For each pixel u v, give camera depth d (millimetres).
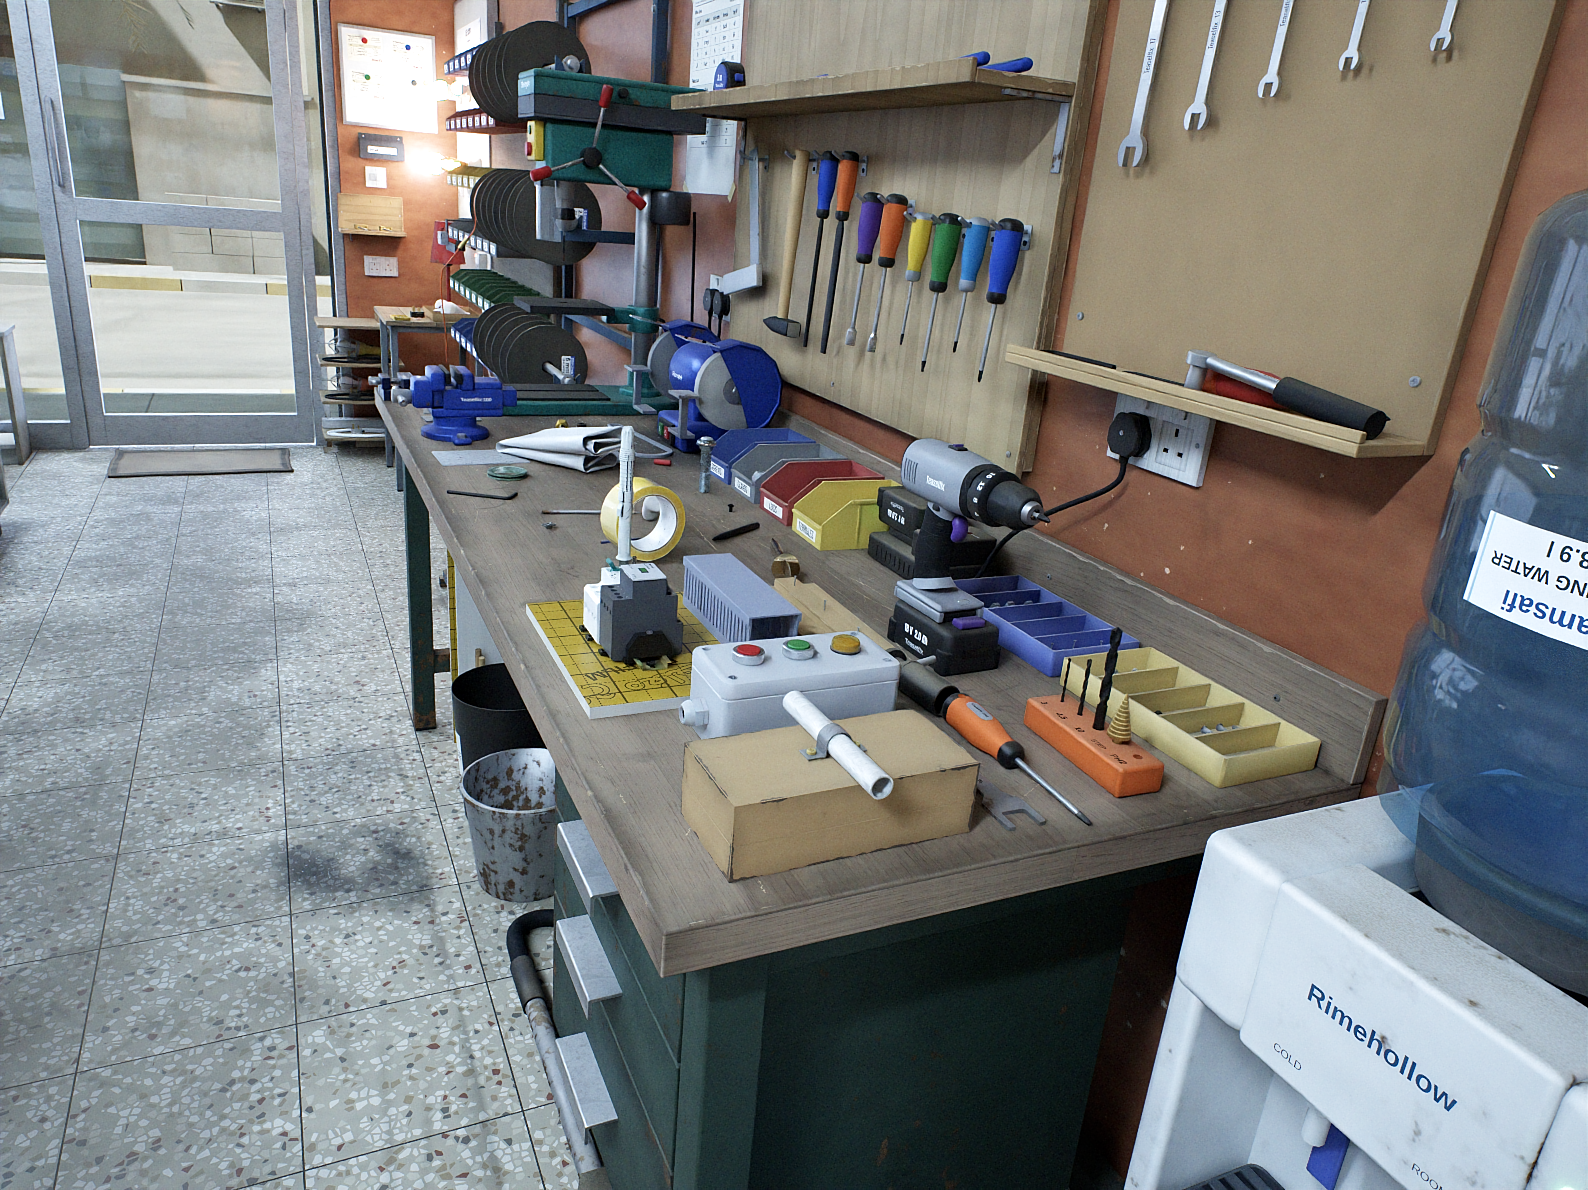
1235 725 1109
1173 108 1169
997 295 1380
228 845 2200
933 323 1590
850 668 990
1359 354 992
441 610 3457
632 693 1059
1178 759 1040
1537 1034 583
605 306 2347
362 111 4858
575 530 1577
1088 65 1281
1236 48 1090
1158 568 1259
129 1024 1736
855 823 835
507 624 1227
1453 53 896
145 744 2543
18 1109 1570
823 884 809
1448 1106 608
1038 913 1024
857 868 832
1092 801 958
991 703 1133
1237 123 1095
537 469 1887
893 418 1712
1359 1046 657
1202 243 1146
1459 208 901
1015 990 1049
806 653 996
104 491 4338
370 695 2867
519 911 2077
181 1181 1481
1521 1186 578
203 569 3625
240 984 1837
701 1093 854
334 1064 1691
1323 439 934
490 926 2029
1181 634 1204
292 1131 1570
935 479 1178
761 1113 960
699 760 838
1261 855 728
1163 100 1181
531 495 1731
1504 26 859
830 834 828
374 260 5082
